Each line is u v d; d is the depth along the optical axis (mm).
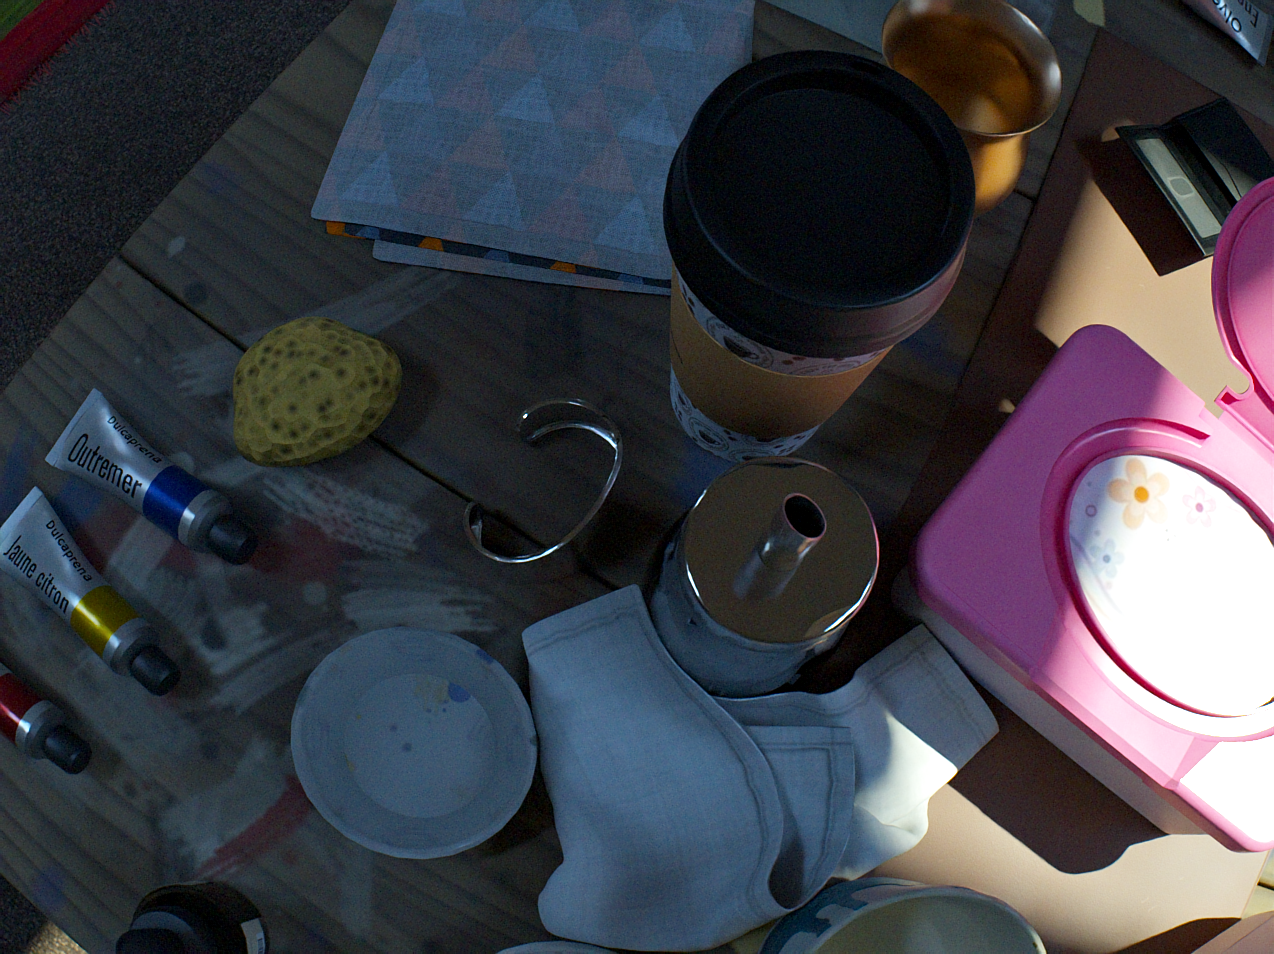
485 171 454
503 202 446
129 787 308
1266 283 329
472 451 391
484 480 385
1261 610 297
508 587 363
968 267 443
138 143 1363
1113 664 289
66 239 1275
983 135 383
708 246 269
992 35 429
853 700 310
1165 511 318
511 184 451
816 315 262
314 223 442
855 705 309
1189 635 293
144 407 391
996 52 435
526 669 347
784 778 309
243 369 378
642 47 495
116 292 418
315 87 481
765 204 280
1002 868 304
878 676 341
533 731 313
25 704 301
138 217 1300
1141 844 304
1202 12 529
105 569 353
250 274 427
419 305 423
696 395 352
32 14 1483
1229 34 522
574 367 412
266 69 1440
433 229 437
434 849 288
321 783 302
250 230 438
